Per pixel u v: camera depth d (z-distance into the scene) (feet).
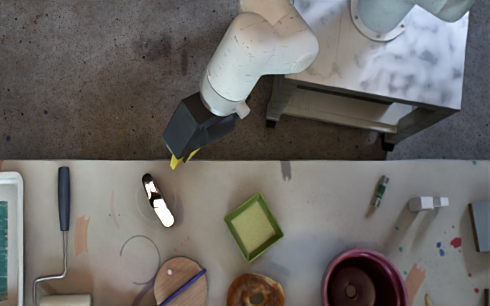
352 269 4.566
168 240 4.810
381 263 4.298
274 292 4.580
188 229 4.803
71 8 7.834
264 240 4.699
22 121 7.693
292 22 3.693
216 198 4.811
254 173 4.802
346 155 7.121
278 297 4.570
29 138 7.648
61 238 4.922
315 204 4.707
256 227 4.721
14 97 7.754
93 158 7.504
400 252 4.576
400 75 5.204
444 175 4.617
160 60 7.580
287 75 5.328
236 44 3.566
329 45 5.320
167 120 7.456
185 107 3.842
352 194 4.683
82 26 7.779
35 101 7.710
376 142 7.099
